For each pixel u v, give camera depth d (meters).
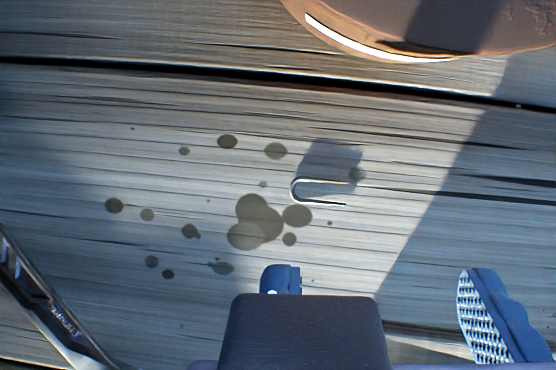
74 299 0.369
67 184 0.358
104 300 0.368
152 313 0.368
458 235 0.350
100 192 0.357
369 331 0.122
